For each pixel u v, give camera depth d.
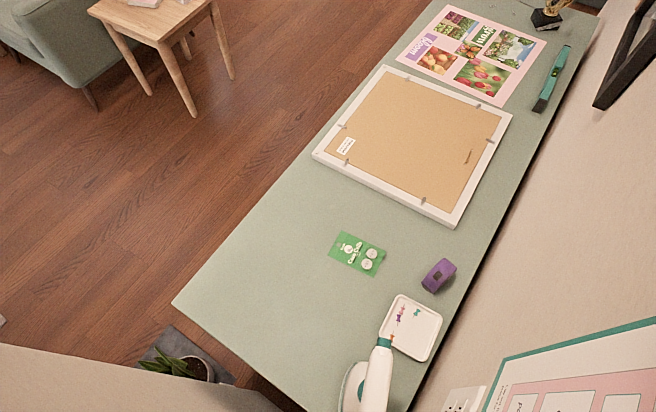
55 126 1.984
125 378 0.419
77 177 1.815
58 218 1.704
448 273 0.652
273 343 0.655
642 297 0.226
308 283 0.707
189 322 1.456
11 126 1.993
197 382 0.691
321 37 2.287
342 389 0.557
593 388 0.211
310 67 2.157
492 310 0.526
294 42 2.271
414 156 0.823
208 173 1.806
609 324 0.243
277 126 1.942
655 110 0.368
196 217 1.687
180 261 1.583
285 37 2.296
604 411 0.193
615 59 0.561
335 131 0.865
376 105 0.902
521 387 0.297
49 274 1.571
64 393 0.284
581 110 0.711
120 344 1.422
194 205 1.719
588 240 0.348
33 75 2.188
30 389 0.254
